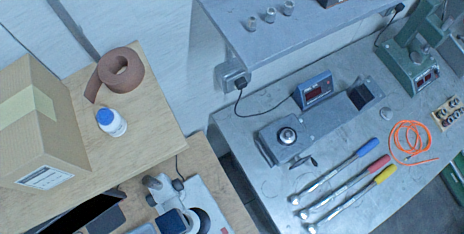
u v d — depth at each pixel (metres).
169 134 0.465
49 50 0.450
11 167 0.307
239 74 0.804
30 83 0.358
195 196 1.017
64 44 0.460
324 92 1.028
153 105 0.489
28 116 0.336
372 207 0.890
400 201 0.889
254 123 1.041
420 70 1.021
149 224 0.971
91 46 0.481
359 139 0.994
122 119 0.455
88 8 0.427
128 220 1.006
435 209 1.611
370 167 0.918
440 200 1.632
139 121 0.477
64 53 0.477
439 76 1.054
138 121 0.478
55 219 0.707
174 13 0.549
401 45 1.056
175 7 0.536
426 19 0.861
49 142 0.341
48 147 0.332
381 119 1.021
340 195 0.916
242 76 0.809
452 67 1.093
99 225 0.988
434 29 0.847
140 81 0.505
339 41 1.129
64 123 0.420
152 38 0.580
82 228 0.994
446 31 0.831
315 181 0.942
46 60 0.464
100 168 0.446
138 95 0.498
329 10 0.486
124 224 1.000
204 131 1.235
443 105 1.014
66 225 0.791
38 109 0.348
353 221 0.876
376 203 0.894
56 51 0.462
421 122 1.006
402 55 1.053
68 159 0.375
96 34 0.485
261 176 0.960
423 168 0.930
